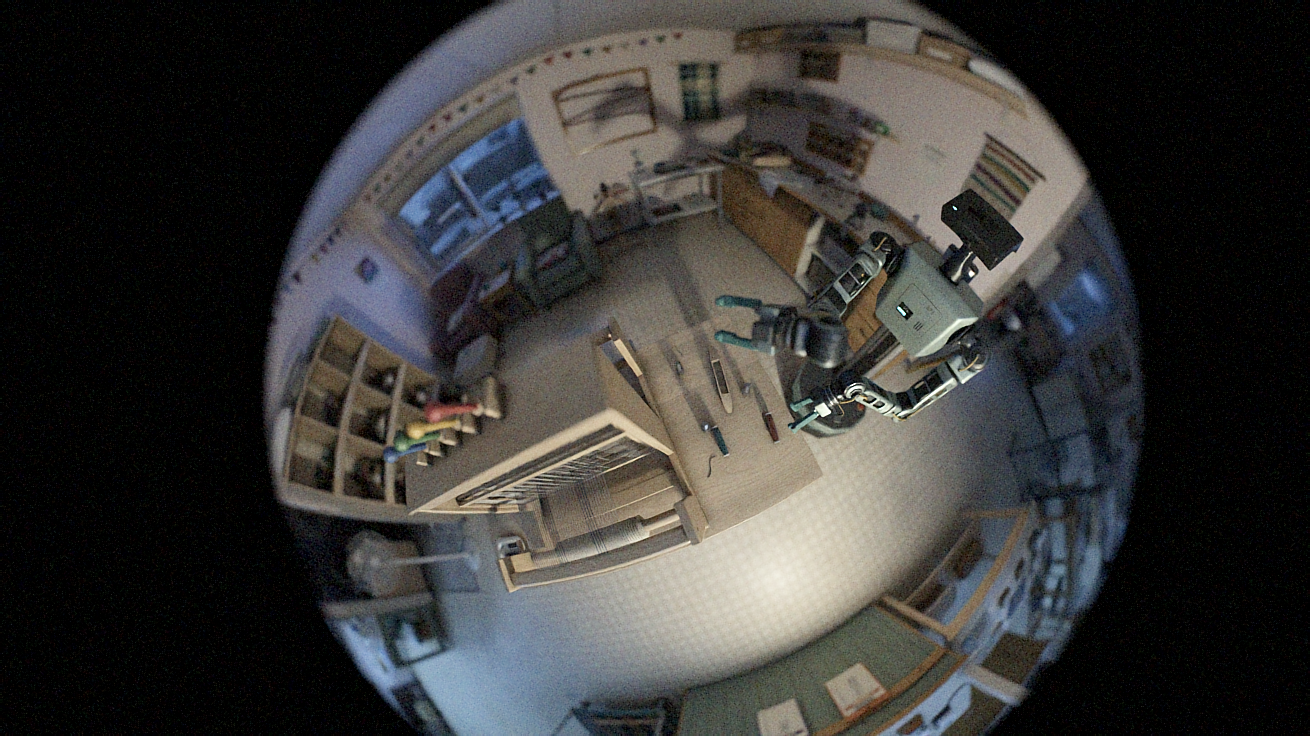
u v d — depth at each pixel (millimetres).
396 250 757
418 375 1062
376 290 622
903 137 582
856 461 1364
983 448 1236
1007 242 158
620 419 312
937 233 838
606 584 1139
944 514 1109
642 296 1980
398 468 747
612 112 1085
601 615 1043
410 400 1024
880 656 503
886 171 882
